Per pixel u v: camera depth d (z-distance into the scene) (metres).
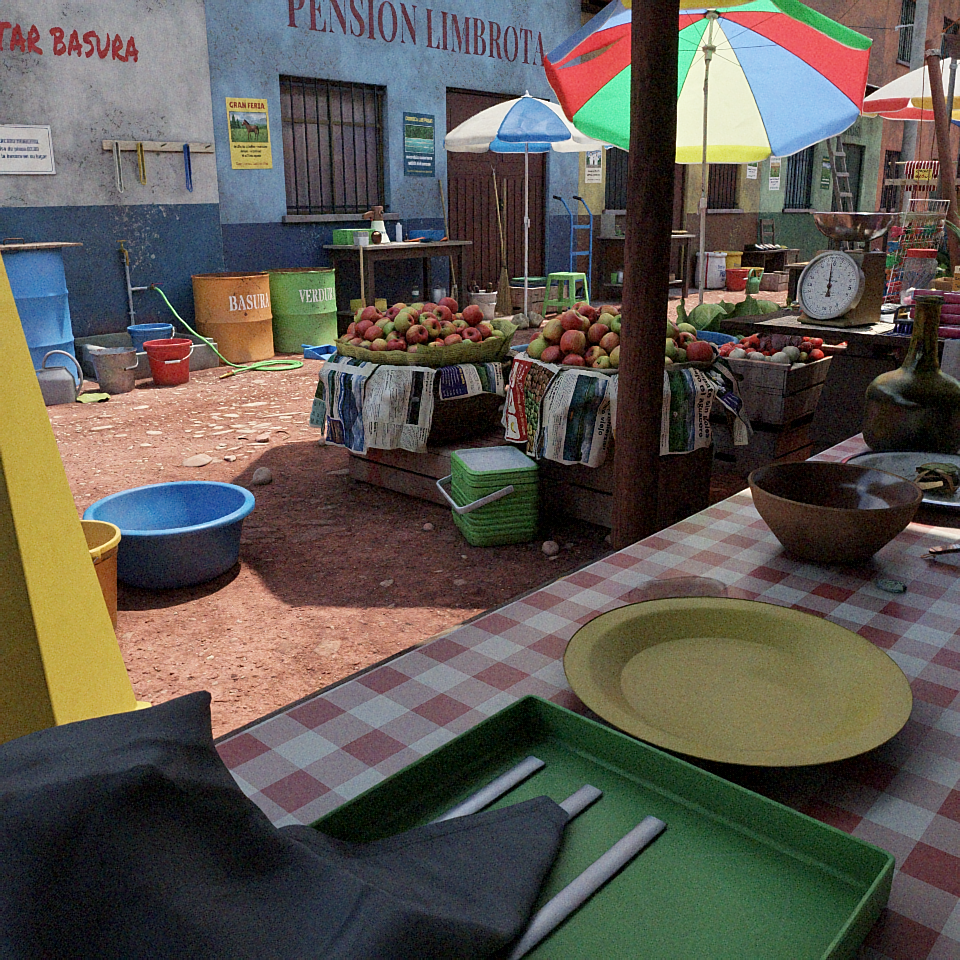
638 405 1.642
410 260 8.083
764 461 3.533
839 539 0.798
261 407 4.952
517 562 2.787
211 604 2.511
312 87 7.018
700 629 0.690
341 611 2.461
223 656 2.213
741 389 3.502
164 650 2.248
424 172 7.993
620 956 0.394
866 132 15.052
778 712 0.586
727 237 12.207
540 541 2.955
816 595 0.770
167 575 2.558
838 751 0.514
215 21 6.281
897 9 15.354
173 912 0.337
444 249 7.622
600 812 0.490
